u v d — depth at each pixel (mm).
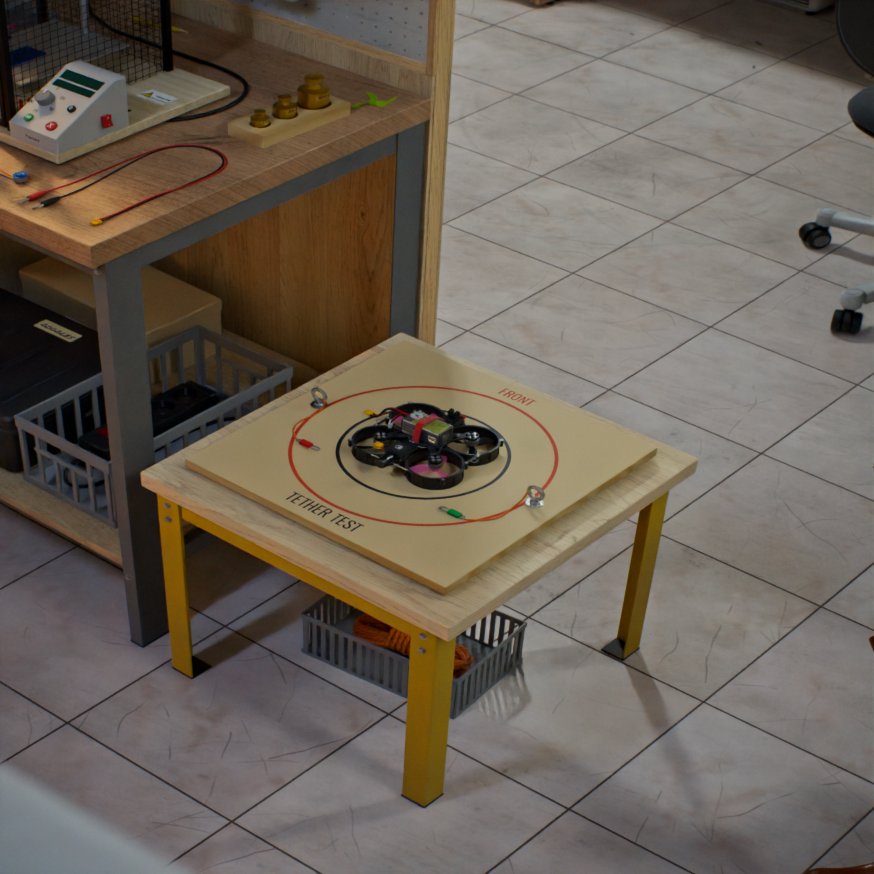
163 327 3085
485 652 2911
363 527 2460
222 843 2582
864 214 4068
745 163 4238
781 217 4043
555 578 3061
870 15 3340
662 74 4605
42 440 2905
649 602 3020
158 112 2583
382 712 2802
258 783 2677
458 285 3774
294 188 2576
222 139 2567
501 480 2550
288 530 2488
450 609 2372
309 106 2602
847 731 2793
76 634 2917
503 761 2727
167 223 2412
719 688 2863
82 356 2996
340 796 2662
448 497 2517
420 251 2888
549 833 2616
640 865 2571
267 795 2658
